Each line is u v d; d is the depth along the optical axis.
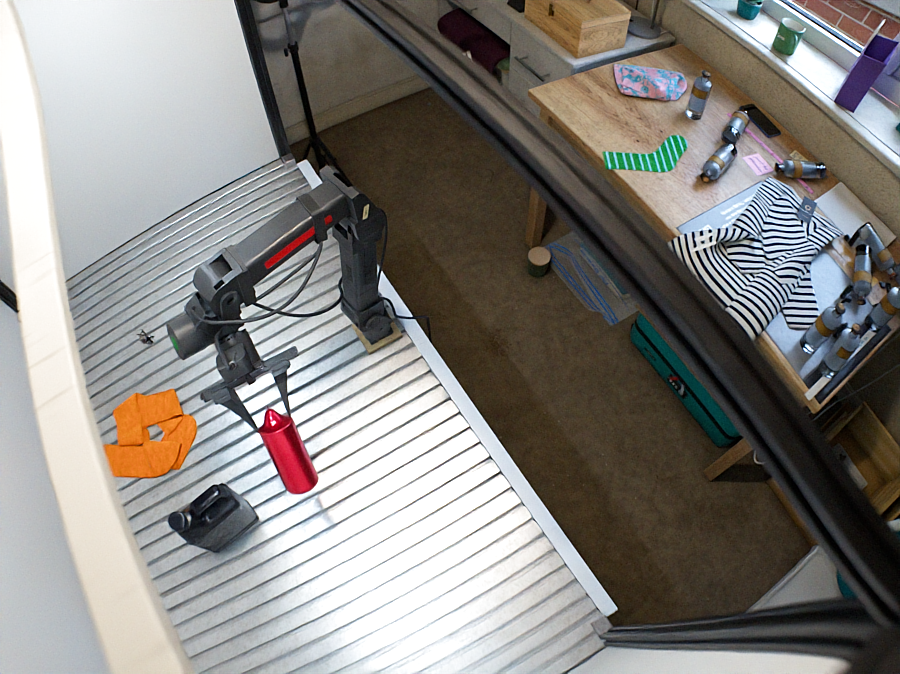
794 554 1.699
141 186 1.310
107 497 0.259
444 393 1.200
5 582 0.784
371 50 2.432
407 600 1.005
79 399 0.286
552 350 2.093
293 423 0.900
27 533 0.895
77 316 1.308
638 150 1.539
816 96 1.436
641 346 2.032
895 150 1.330
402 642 0.977
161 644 0.225
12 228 0.351
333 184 0.863
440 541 1.059
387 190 2.454
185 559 1.029
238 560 1.034
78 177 1.160
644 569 1.719
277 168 1.513
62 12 0.878
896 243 1.404
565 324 2.141
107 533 0.250
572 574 1.023
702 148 1.552
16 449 1.000
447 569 1.034
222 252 0.809
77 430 0.276
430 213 2.390
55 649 0.806
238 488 1.105
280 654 0.947
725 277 1.324
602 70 1.718
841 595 1.505
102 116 1.086
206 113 1.269
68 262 1.320
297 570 1.030
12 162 0.386
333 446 1.161
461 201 2.418
